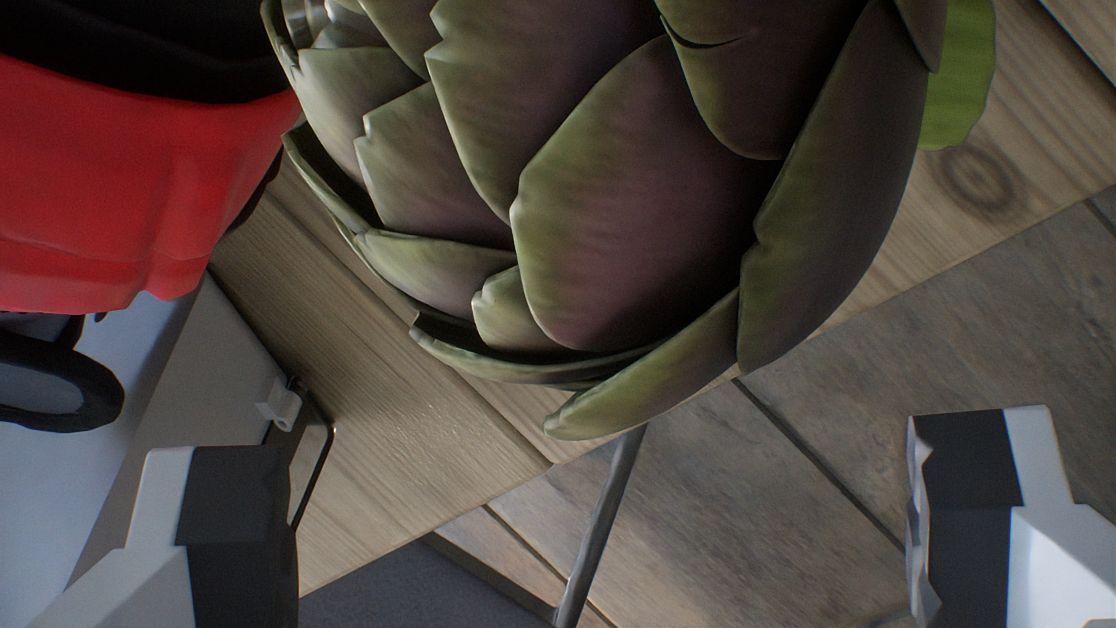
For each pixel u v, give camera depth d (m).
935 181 0.420
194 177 0.407
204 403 0.547
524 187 0.307
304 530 0.626
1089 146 0.396
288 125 0.416
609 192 0.307
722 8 0.299
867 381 1.918
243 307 0.559
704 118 0.302
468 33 0.303
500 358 0.352
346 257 0.523
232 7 0.407
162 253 0.425
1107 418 1.813
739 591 2.235
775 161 0.322
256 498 0.244
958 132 0.368
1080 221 1.675
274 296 0.549
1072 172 0.403
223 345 0.552
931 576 0.239
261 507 0.243
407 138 0.312
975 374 1.849
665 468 2.144
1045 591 0.233
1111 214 1.662
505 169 0.309
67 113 0.397
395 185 0.317
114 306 0.433
